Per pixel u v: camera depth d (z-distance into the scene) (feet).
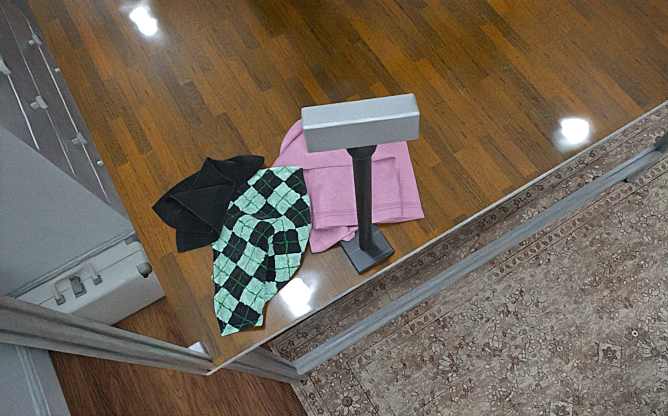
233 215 2.379
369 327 4.275
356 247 2.277
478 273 5.083
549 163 2.402
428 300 5.020
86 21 2.909
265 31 2.796
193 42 2.803
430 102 2.565
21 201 3.601
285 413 4.753
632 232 5.126
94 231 4.389
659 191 5.261
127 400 4.891
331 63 2.691
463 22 2.728
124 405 4.876
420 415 4.650
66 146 3.991
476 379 4.729
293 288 2.270
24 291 4.555
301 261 2.312
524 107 2.518
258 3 2.871
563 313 4.889
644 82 2.523
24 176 3.413
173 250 2.373
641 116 2.468
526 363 4.749
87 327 1.234
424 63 2.651
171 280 2.321
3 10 4.424
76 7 2.952
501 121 2.499
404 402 4.702
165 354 1.645
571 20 2.685
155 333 5.105
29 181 3.476
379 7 2.802
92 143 4.836
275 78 2.680
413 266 5.153
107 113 2.673
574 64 2.587
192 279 2.316
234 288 2.216
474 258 4.439
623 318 4.835
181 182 2.489
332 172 2.382
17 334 1.008
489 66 2.617
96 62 2.798
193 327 2.237
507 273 5.063
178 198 2.317
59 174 3.572
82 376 5.001
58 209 3.888
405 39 2.714
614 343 4.760
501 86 2.570
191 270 2.332
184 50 2.787
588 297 4.927
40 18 2.940
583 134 2.444
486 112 2.523
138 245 4.614
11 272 4.258
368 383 4.784
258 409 4.782
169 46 2.804
